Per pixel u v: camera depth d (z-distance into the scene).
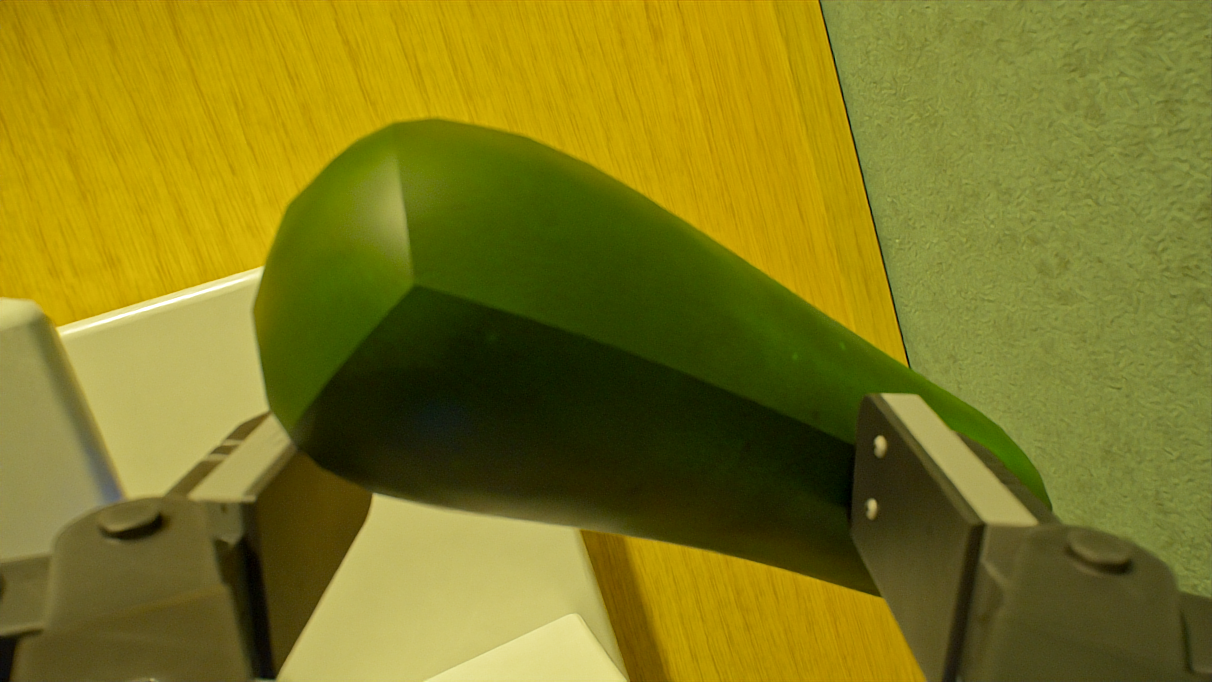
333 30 0.269
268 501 0.083
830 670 0.348
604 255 0.084
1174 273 0.181
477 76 0.285
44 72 0.245
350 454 0.080
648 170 0.307
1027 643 0.053
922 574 0.091
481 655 0.265
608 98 0.300
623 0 0.299
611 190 0.094
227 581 0.078
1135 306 0.192
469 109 0.285
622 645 0.317
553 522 0.100
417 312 0.073
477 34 0.284
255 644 0.085
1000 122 0.211
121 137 0.253
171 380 0.235
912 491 0.095
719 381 0.096
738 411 0.100
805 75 0.257
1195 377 0.184
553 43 0.292
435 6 0.279
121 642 0.051
